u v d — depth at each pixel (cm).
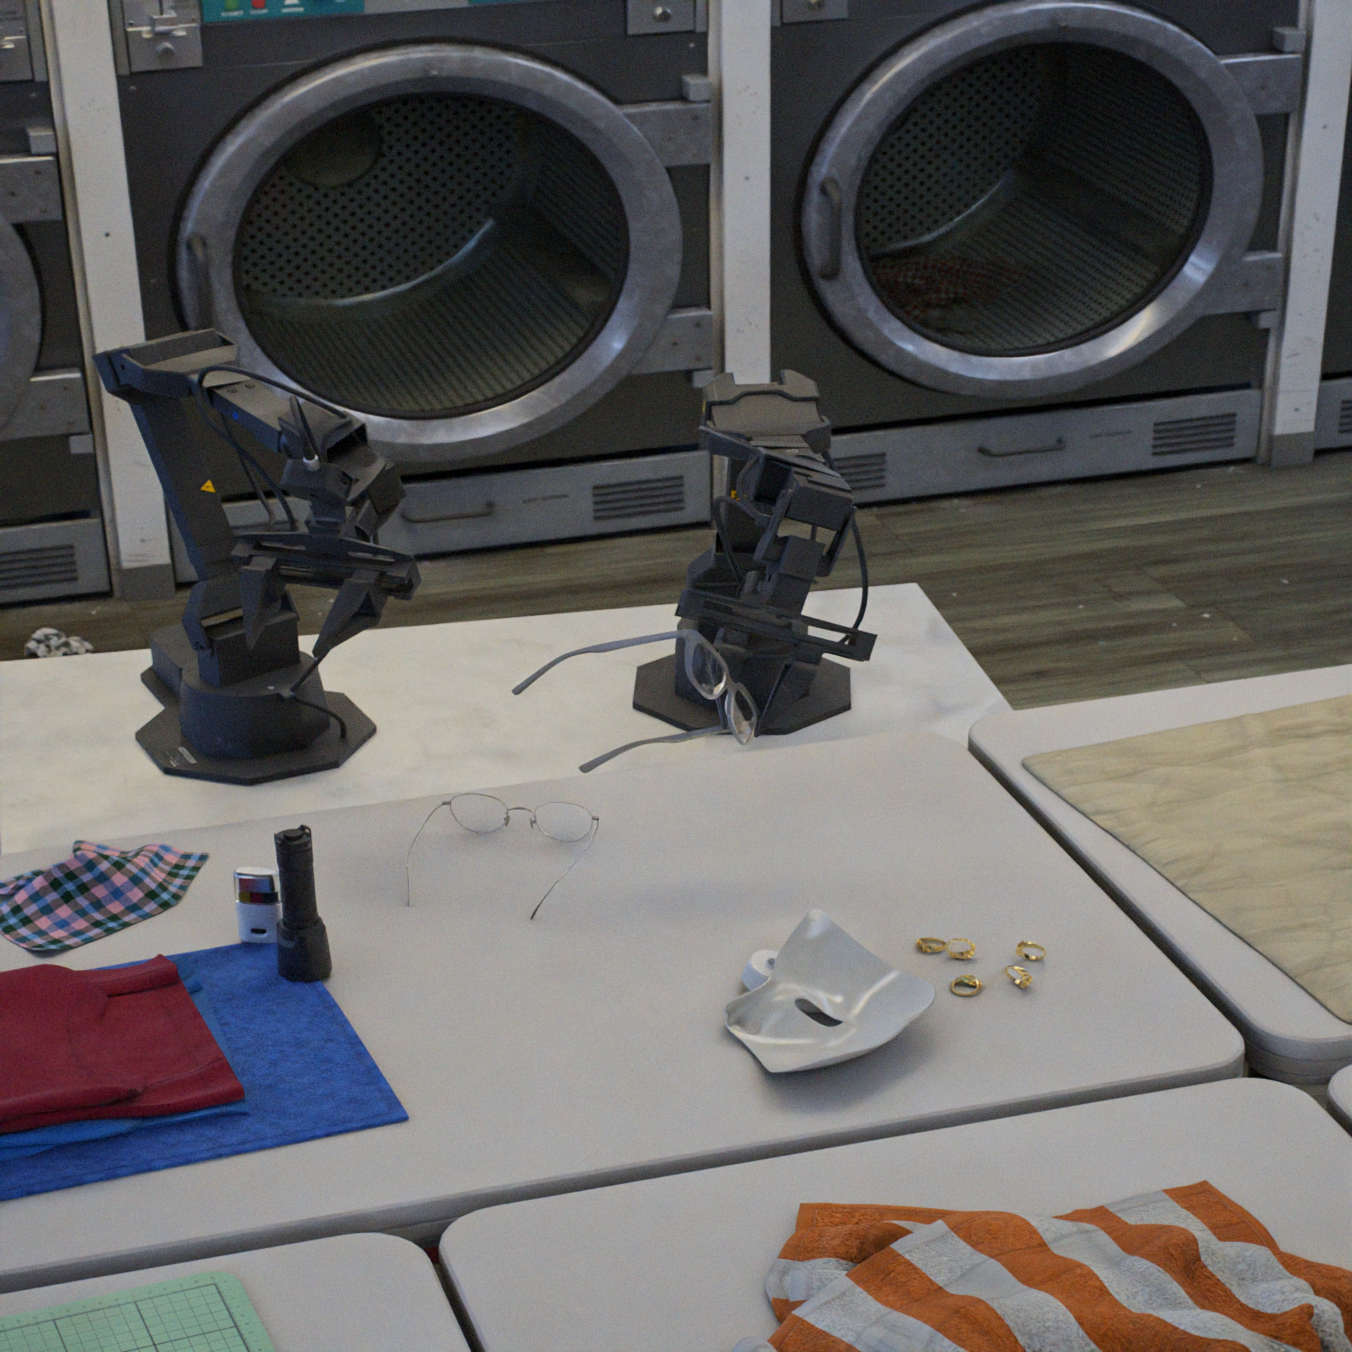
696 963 237.1
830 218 491.2
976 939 240.0
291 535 257.2
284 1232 206.4
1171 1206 205.4
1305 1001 230.9
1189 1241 196.5
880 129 491.8
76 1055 224.0
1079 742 271.7
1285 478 541.9
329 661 312.5
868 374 517.7
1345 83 513.0
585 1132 215.8
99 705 303.5
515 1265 201.5
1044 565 507.0
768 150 489.6
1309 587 497.4
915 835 256.0
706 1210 206.9
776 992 229.0
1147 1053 224.5
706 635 299.2
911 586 328.5
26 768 290.8
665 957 238.0
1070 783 263.1
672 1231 204.8
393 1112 217.7
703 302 502.5
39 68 452.4
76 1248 203.8
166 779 288.4
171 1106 216.1
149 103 460.5
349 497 254.1
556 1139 215.0
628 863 252.0
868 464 524.7
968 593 496.7
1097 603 492.4
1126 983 233.6
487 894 247.5
